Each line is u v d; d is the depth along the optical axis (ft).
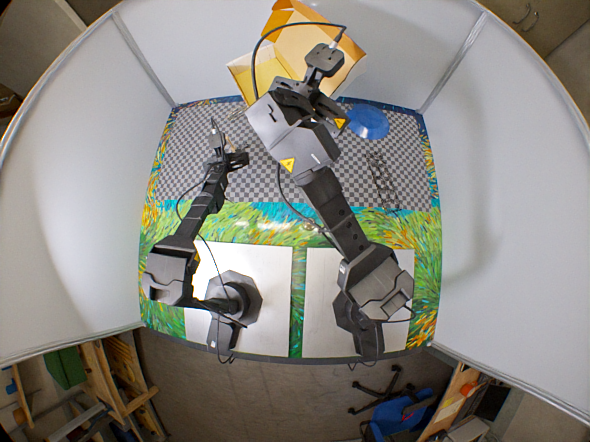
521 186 1.017
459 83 1.659
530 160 0.830
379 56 1.931
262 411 4.045
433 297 2.342
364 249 1.021
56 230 0.817
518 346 0.669
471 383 1.908
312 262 2.376
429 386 4.103
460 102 1.776
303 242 2.468
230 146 2.640
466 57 1.272
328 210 0.928
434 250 2.454
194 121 2.765
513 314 0.920
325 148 0.761
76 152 1.019
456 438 1.281
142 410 3.015
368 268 1.030
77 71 0.544
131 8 0.577
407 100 2.665
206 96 2.787
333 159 0.778
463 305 1.793
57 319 0.588
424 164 2.666
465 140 1.863
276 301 2.294
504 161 1.232
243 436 3.730
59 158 0.758
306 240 2.472
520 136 0.899
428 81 2.120
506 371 0.656
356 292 1.055
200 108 2.813
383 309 0.977
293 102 0.791
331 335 2.224
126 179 2.064
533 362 0.396
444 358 2.770
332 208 0.932
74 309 0.912
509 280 1.117
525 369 0.440
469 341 1.468
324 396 4.187
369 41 1.716
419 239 2.480
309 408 4.096
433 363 4.284
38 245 0.530
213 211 1.649
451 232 2.268
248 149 2.668
